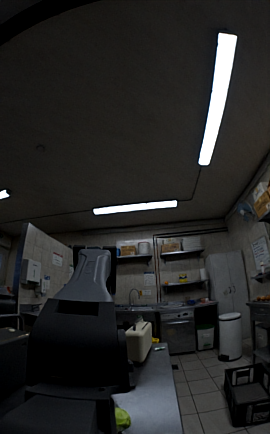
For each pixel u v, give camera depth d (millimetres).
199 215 3349
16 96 924
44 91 963
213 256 2742
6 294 970
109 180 2245
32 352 76
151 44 680
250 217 2333
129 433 135
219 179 2205
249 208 2098
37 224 3513
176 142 1626
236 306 2264
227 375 872
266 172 1713
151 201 2803
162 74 918
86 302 138
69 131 1429
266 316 1064
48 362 76
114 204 2860
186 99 1124
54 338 87
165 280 3140
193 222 3519
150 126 1439
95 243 3733
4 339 262
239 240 2790
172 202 2721
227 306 2306
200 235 3409
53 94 1012
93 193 2520
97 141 1597
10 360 240
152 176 2190
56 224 3552
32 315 1432
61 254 2720
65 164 1877
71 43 627
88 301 138
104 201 2755
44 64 735
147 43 674
